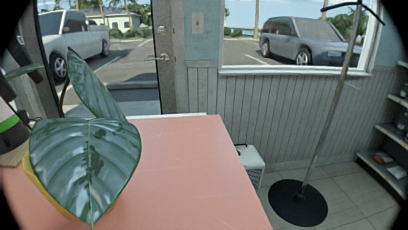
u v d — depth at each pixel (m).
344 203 1.330
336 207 1.304
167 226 0.320
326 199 1.377
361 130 1.605
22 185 0.376
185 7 0.971
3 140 0.458
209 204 0.364
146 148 0.526
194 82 1.183
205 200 0.372
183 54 1.081
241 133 1.425
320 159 1.696
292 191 1.430
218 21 1.028
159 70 1.189
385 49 1.236
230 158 0.491
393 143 1.584
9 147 0.467
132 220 0.327
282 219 1.241
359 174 1.607
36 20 0.932
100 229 0.306
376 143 1.735
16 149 0.481
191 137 0.579
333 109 0.988
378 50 1.234
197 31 1.035
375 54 1.253
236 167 0.460
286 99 1.335
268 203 1.366
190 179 0.423
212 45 1.088
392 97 1.375
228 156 0.498
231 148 0.530
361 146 1.713
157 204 0.361
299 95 1.333
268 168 1.647
